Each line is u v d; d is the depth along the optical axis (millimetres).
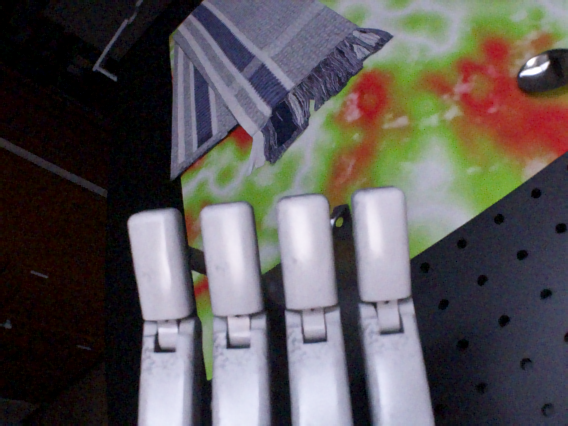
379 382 103
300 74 390
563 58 224
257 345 111
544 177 218
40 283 1346
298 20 431
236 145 420
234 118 427
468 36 287
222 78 473
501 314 207
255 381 106
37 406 2112
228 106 439
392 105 310
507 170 234
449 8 309
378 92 324
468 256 232
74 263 1451
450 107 276
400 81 314
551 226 206
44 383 1925
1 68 1516
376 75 333
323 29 396
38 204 1462
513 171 231
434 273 241
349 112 336
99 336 1692
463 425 196
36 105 1572
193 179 447
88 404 1908
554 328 186
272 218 346
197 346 118
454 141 264
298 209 110
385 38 339
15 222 1335
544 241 206
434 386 215
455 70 284
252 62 445
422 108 291
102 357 1942
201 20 592
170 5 3446
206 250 113
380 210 109
